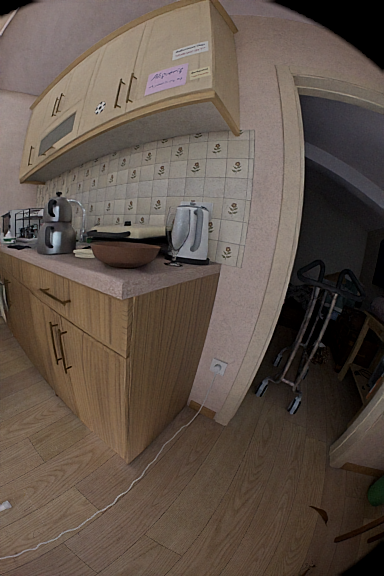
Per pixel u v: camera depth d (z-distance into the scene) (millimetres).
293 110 384
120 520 463
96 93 593
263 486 591
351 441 525
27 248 849
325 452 674
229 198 719
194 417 1041
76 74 626
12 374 1171
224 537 373
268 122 486
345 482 420
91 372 600
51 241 640
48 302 687
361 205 1332
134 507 532
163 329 570
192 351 861
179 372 815
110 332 474
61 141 846
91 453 774
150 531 424
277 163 546
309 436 826
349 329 1396
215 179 725
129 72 452
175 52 309
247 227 712
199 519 476
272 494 534
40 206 1793
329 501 365
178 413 1084
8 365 1246
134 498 576
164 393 757
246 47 288
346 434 609
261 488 582
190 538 388
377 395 498
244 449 830
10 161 1395
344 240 2061
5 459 589
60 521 398
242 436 918
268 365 1606
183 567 253
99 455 771
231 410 949
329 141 839
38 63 604
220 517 474
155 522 467
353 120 406
